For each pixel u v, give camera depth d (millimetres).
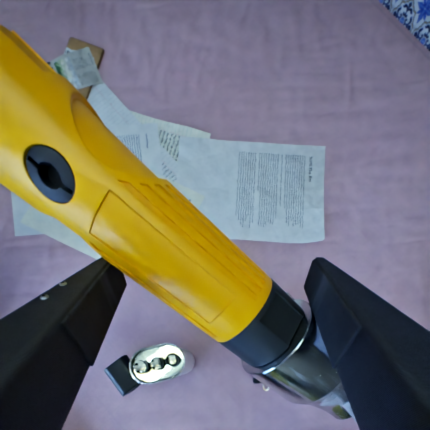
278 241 441
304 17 481
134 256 81
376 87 469
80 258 437
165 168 452
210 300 89
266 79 470
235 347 104
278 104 466
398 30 479
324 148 458
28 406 56
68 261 436
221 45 475
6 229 441
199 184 450
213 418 413
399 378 55
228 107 465
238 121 463
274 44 476
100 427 411
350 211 448
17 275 434
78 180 68
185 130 457
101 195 70
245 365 123
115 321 427
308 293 108
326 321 90
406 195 451
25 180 70
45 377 61
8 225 442
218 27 478
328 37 478
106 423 412
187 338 425
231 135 460
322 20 480
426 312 432
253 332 96
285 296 102
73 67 464
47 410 62
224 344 107
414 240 444
